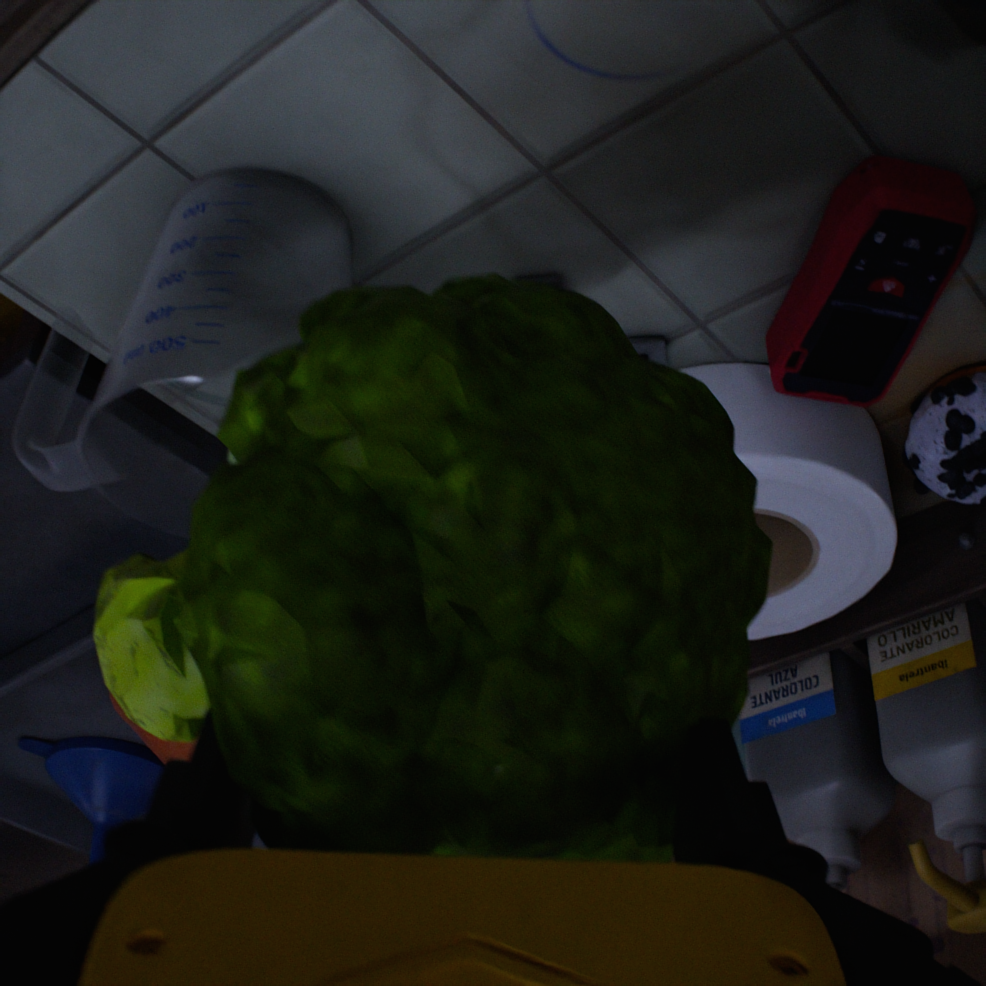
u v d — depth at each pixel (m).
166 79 0.467
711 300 0.555
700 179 0.502
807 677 0.680
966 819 0.600
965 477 0.597
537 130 0.485
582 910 0.171
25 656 0.770
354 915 0.168
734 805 0.218
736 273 0.542
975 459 0.588
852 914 0.202
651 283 0.548
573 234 0.528
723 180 0.502
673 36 0.449
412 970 0.158
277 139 0.491
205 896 0.170
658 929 0.168
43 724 0.876
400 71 0.465
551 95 0.472
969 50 0.445
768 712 0.685
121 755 0.884
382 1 0.440
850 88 0.463
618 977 0.159
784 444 0.557
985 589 0.625
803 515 0.584
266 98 0.475
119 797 0.890
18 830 1.056
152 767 0.895
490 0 0.439
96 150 0.494
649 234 0.526
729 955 0.164
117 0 0.438
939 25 0.437
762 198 0.508
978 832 0.601
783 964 0.165
